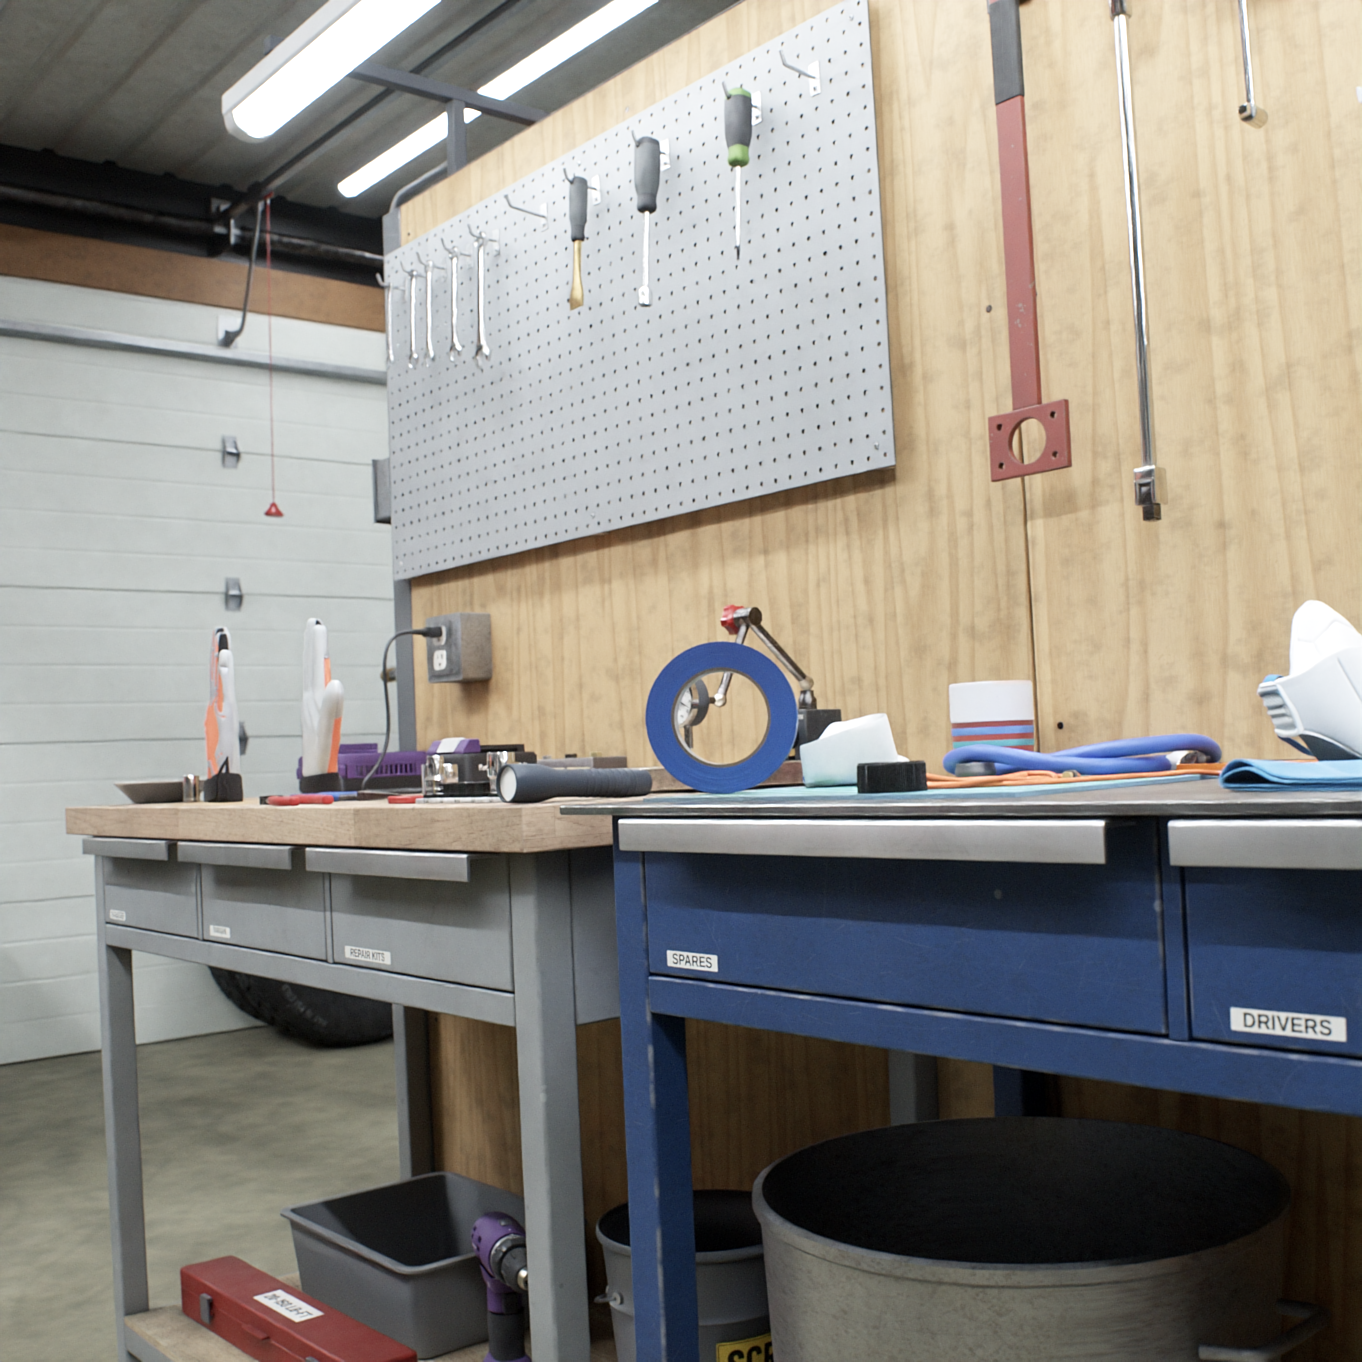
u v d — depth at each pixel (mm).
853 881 1033
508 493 2261
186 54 4602
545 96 5066
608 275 2072
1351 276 1295
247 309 5459
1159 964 851
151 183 5512
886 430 1685
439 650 2339
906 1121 1628
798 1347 1121
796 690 1830
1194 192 1413
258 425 5648
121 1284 2122
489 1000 1369
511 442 2255
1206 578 1409
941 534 1656
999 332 1592
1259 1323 1064
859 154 1713
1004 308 1587
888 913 1009
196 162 5448
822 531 1795
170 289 5499
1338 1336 1304
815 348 1769
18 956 4957
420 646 2503
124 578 5279
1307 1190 1330
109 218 5400
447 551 2393
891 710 1713
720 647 1233
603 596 2121
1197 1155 1304
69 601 5146
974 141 1614
